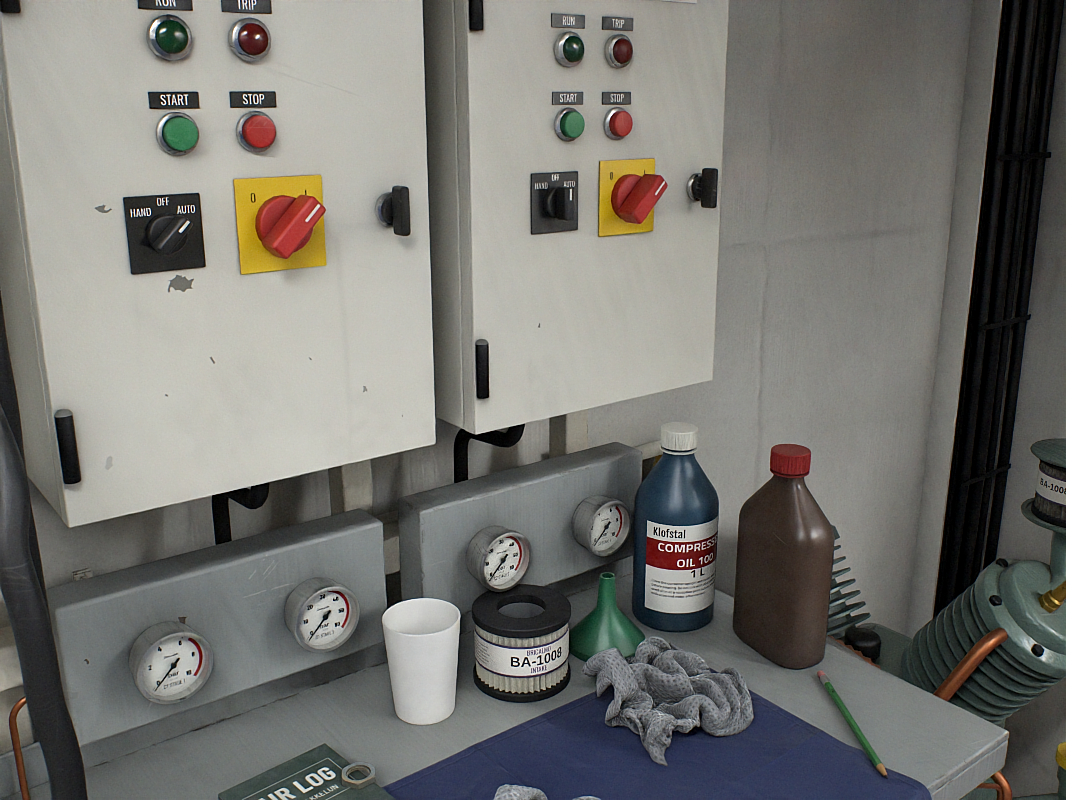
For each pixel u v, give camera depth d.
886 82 1.627
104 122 0.664
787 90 1.491
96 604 0.834
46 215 0.655
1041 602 1.250
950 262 1.838
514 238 0.883
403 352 0.841
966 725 0.966
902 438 1.885
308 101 0.744
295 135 0.744
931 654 1.351
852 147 1.611
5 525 0.384
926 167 1.744
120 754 0.922
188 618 0.886
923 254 1.795
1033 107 1.800
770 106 1.477
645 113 0.941
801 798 0.865
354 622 0.952
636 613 1.160
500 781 0.889
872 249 1.701
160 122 0.681
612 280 0.962
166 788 0.881
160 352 0.719
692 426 1.119
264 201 0.739
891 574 1.969
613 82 0.911
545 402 0.945
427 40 0.858
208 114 0.703
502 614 1.016
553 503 1.117
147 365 0.716
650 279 0.991
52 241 0.661
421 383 0.858
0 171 0.688
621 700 0.939
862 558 1.893
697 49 0.963
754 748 0.933
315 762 0.896
